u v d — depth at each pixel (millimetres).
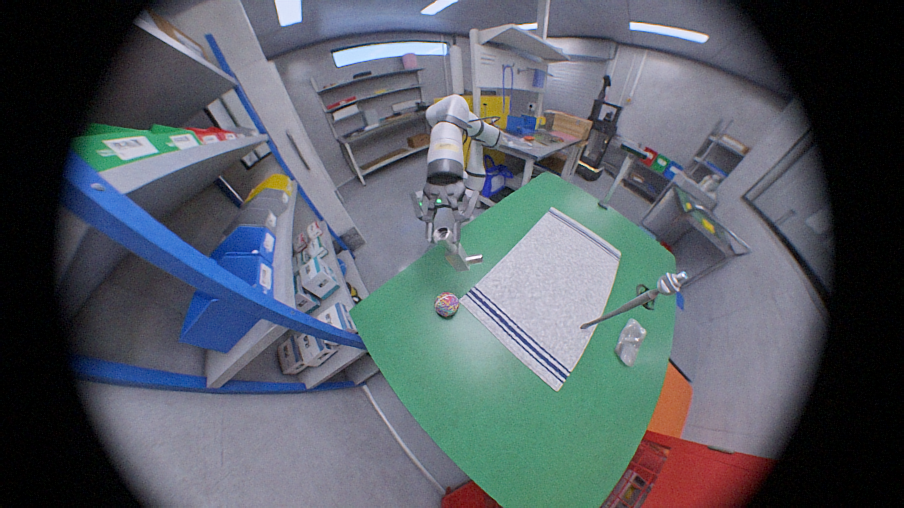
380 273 1422
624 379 234
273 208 473
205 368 149
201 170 146
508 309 410
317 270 610
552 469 161
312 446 283
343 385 685
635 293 356
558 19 727
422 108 2340
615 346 291
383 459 462
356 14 636
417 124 2809
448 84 2445
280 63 784
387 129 2538
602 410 211
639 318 309
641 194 1827
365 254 1570
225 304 163
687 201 541
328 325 378
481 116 1049
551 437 210
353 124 2097
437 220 1725
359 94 1783
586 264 448
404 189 2180
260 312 190
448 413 283
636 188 1944
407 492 348
